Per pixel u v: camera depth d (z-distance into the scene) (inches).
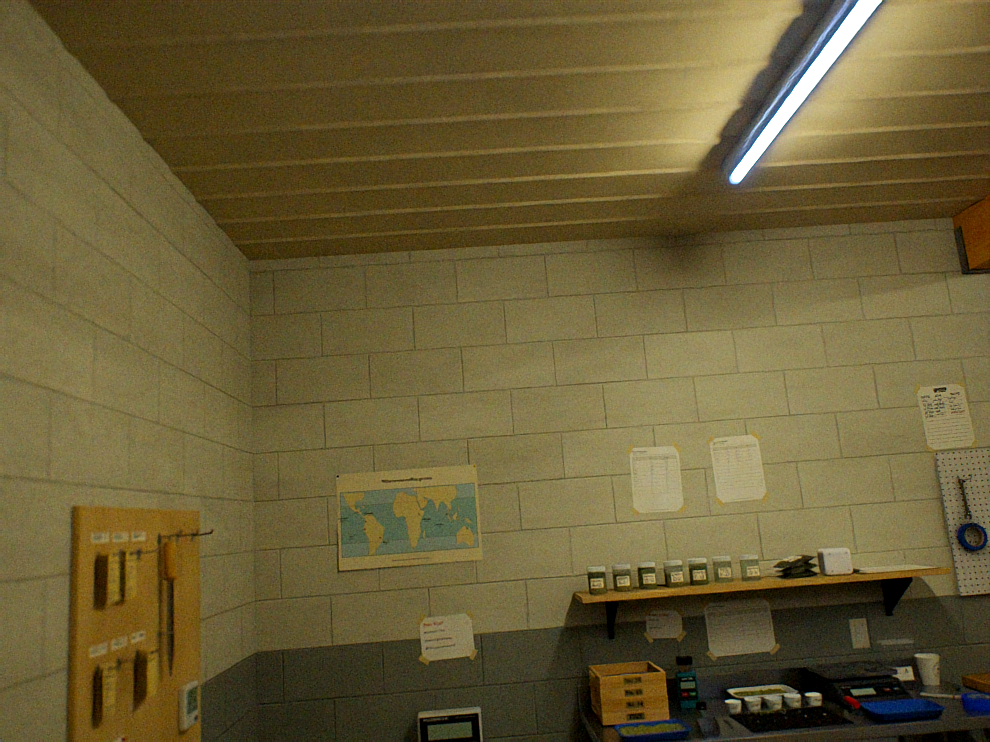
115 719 74.79
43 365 67.75
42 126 70.33
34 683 63.11
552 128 98.94
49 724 64.87
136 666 80.10
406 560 128.76
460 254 138.94
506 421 133.65
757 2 77.07
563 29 79.00
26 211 66.73
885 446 134.63
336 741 123.52
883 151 112.94
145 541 84.38
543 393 134.72
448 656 126.23
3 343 62.05
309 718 124.04
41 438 66.64
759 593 129.50
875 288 139.87
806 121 102.18
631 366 136.02
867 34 83.85
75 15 71.50
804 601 129.46
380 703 124.74
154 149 96.64
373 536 129.33
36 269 67.68
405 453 132.18
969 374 137.40
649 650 127.35
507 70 85.45
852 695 114.32
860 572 123.16
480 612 127.73
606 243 140.07
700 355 136.72
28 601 63.06
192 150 97.59
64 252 72.74
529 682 125.94
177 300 101.15
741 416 134.92
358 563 128.38
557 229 133.83
